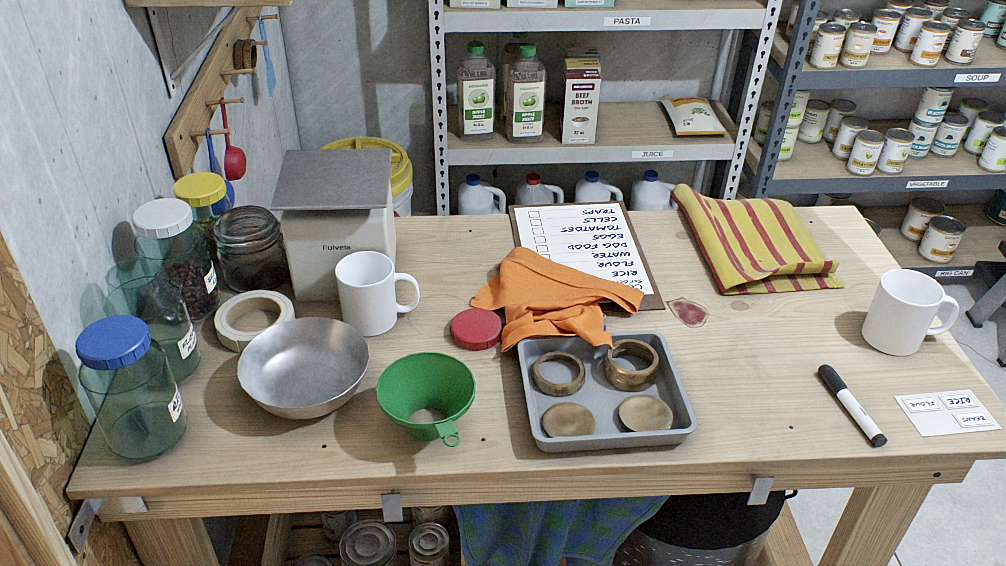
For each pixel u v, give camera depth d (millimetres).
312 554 1511
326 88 2417
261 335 1080
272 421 1032
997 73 2134
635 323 1190
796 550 1594
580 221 1390
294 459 985
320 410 1000
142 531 1117
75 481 955
